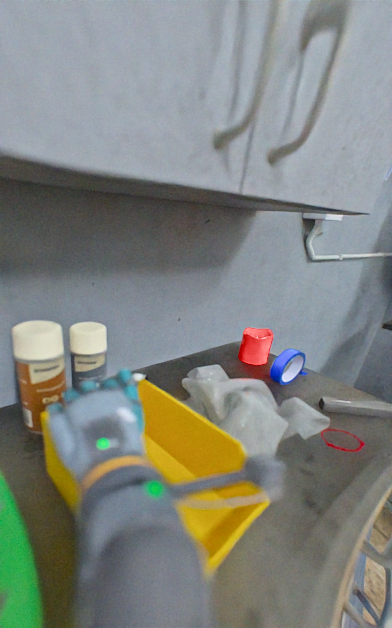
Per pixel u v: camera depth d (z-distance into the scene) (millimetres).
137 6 259
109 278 613
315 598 347
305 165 443
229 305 892
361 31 406
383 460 516
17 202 466
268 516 401
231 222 759
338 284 1293
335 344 1567
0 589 311
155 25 268
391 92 491
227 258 804
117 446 264
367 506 435
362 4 392
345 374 1892
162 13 270
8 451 466
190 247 711
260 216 816
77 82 244
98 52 249
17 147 233
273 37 284
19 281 512
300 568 361
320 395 690
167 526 187
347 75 421
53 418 295
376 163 559
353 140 488
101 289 612
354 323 1614
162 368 749
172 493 231
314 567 364
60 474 385
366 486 463
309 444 533
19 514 360
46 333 438
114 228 577
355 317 1586
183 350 846
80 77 245
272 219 852
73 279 568
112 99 260
